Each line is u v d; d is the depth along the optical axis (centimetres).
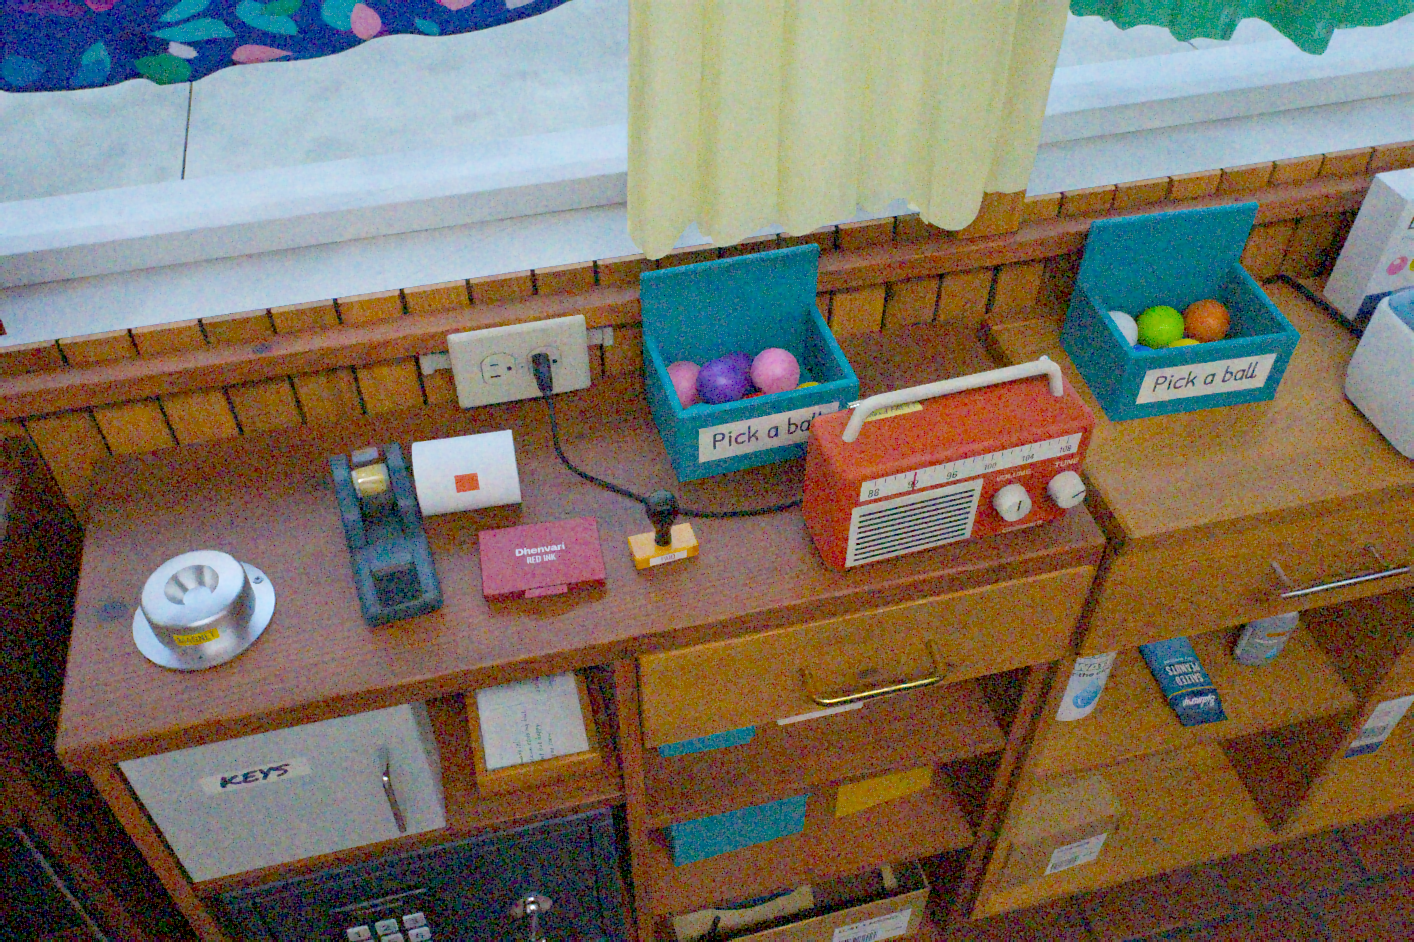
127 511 99.7
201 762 91.9
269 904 109.4
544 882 119.1
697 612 92.3
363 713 92.6
